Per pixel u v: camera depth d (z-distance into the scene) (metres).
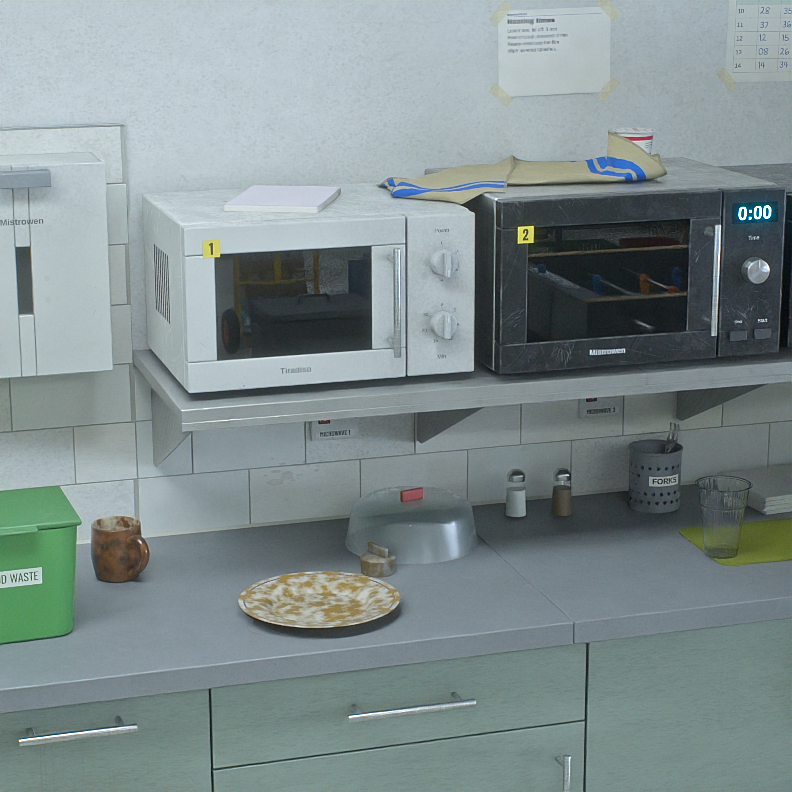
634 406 3.649
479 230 3.148
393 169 3.413
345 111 3.364
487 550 3.347
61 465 3.349
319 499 3.504
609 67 3.488
